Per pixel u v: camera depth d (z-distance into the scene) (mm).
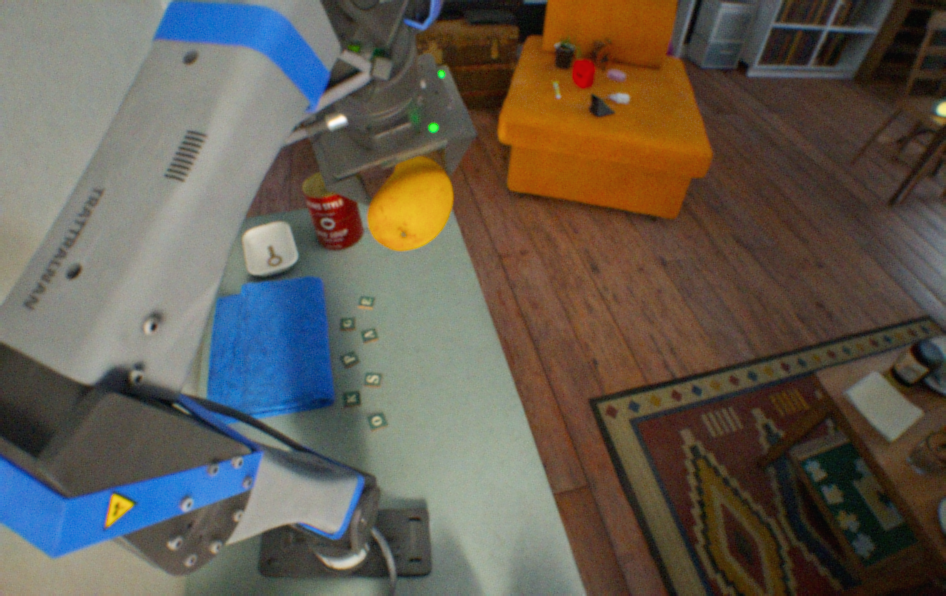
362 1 208
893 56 3701
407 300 775
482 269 1960
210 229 172
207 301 182
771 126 2919
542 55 2325
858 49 3499
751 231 2191
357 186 418
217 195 171
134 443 153
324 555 466
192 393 660
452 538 544
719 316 1840
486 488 585
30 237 352
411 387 674
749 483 1395
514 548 538
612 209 2242
